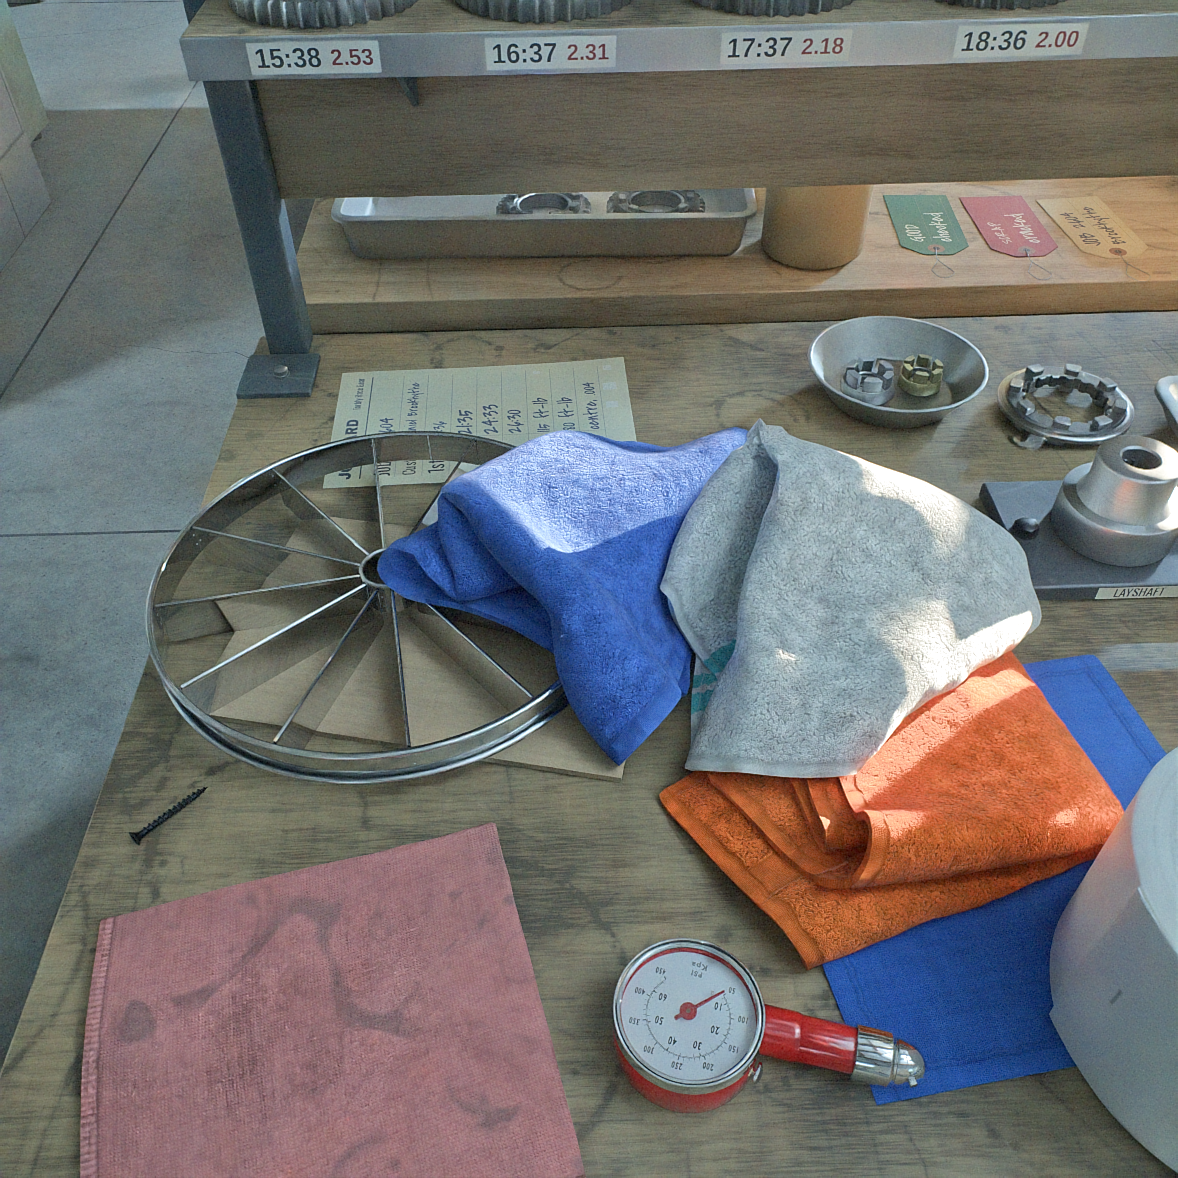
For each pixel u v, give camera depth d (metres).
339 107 0.736
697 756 0.540
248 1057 0.452
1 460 2.243
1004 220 1.013
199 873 0.522
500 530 0.557
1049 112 0.752
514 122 0.746
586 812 0.544
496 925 0.493
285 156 0.758
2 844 1.582
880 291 0.930
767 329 0.872
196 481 2.185
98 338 2.581
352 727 0.579
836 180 0.781
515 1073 0.444
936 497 0.595
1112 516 0.641
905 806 0.493
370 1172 0.421
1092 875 0.450
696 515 0.589
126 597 1.947
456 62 0.590
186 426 2.321
